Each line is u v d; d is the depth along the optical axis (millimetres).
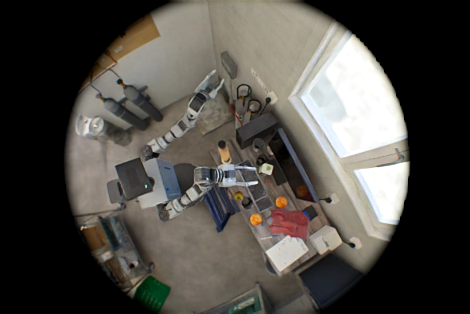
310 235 1185
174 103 2151
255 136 1077
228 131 2093
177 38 1312
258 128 1035
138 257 1608
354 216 871
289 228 1177
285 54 733
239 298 1654
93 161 2010
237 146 1292
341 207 969
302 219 1185
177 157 2031
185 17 1152
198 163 2021
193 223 1904
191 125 1004
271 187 1242
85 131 1758
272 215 1170
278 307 1680
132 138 2061
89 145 2046
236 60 1310
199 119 2032
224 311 1601
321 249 1081
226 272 1813
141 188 711
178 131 1017
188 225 1899
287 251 1164
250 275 1810
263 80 1085
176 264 1819
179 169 1748
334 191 965
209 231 1891
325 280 1154
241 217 1921
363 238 865
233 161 1272
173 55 1466
